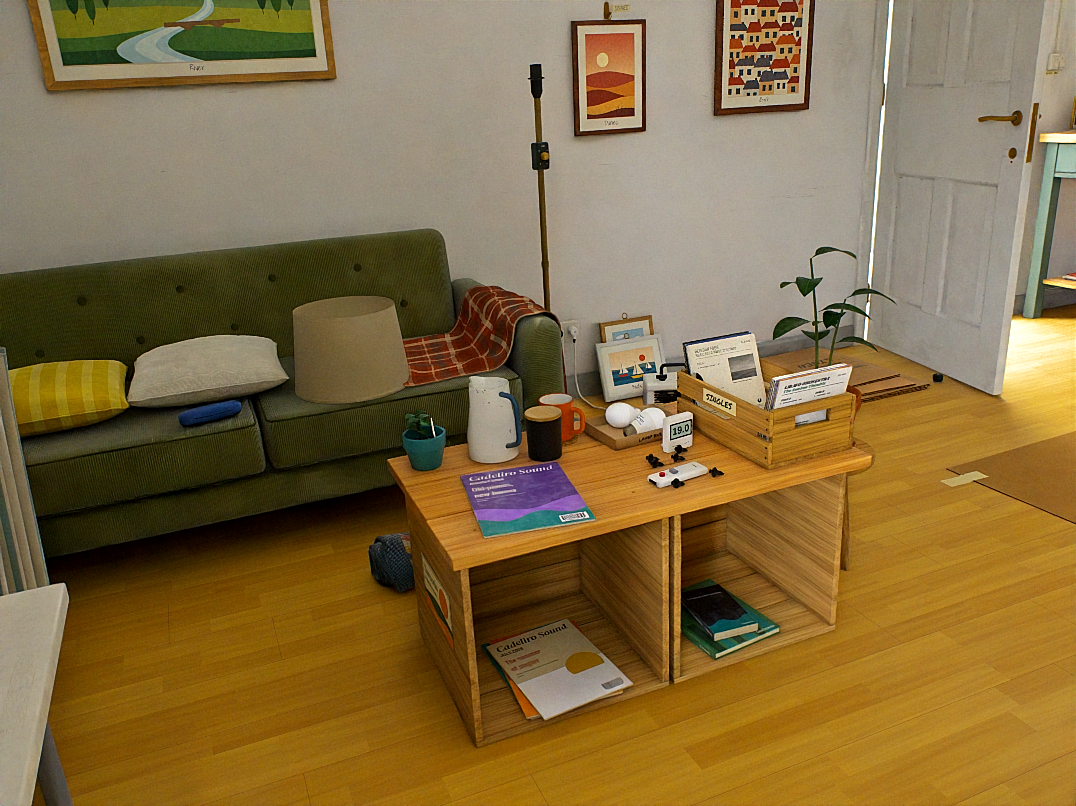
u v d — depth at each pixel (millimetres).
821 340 4000
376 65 2915
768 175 3645
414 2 2904
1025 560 2209
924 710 1705
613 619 1999
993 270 3243
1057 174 4111
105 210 2727
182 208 2811
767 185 3658
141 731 1769
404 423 2401
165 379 2303
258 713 1803
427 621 1924
